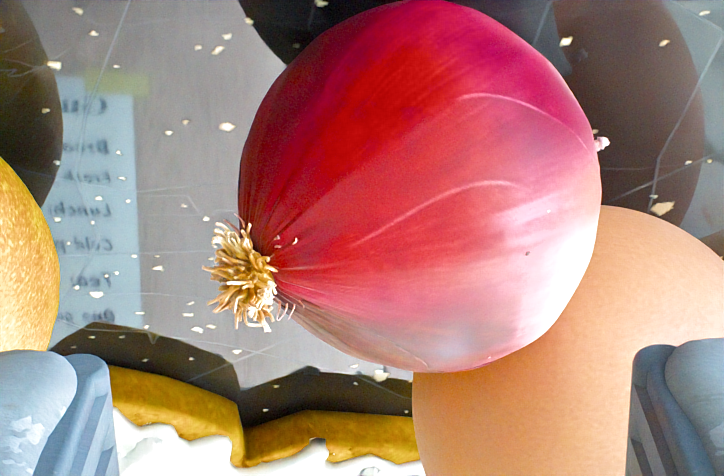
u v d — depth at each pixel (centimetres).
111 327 19.1
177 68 15.3
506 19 15.2
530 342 14.2
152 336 19.4
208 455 20.6
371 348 13.7
